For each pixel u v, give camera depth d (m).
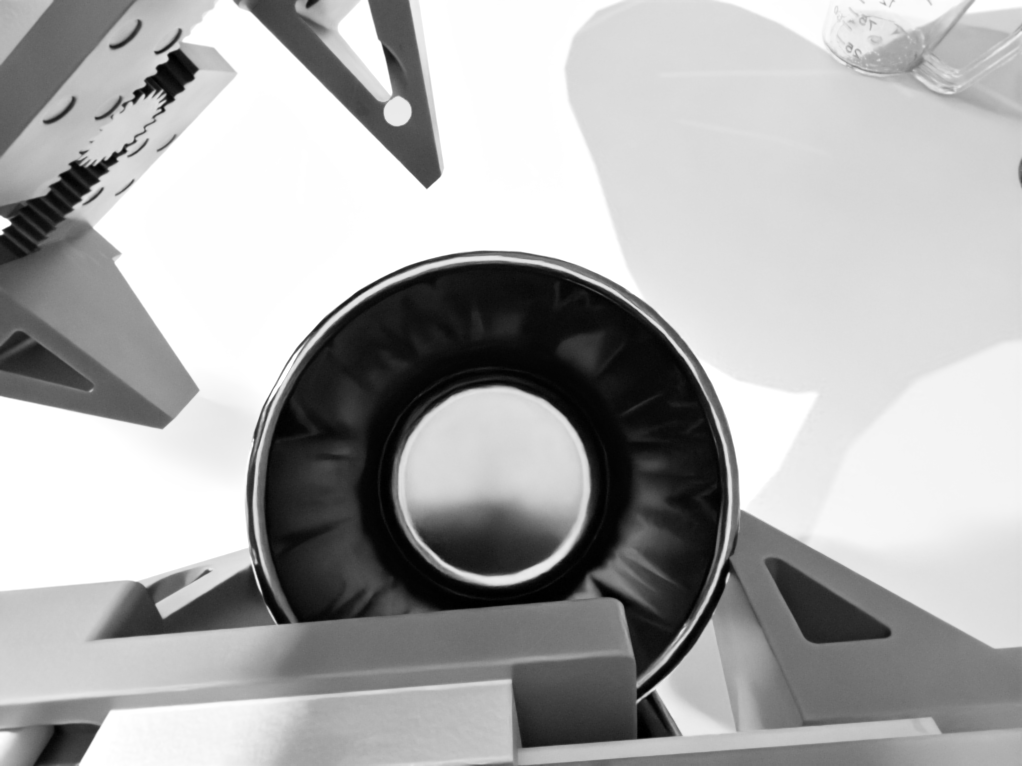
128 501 0.265
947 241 0.315
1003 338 0.292
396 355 0.147
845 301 0.301
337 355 0.117
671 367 0.113
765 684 0.093
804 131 0.345
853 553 0.253
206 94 0.150
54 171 0.118
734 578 0.104
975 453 0.270
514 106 0.355
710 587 0.105
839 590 0.097
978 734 0.051
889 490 0.264
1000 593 0.247
